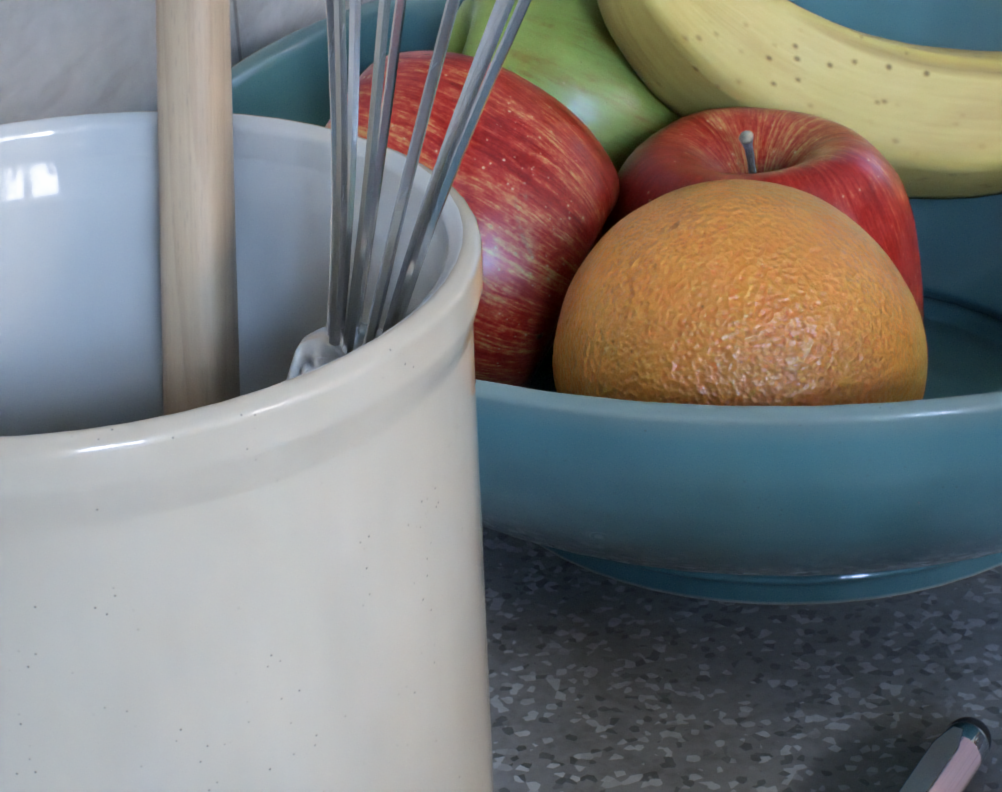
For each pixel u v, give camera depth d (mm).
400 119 627
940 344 714
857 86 683
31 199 478
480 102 392
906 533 546
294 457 384
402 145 624
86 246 483
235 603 389
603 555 577
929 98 689
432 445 409
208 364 468
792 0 774
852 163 640
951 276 728
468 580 431
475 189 623
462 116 386
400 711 417
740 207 575
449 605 424
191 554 383
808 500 534
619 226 590
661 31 665
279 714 401
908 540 550
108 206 480
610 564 633
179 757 396
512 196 624
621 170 660
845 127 662
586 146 642
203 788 400
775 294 563
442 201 400
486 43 379
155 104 712
